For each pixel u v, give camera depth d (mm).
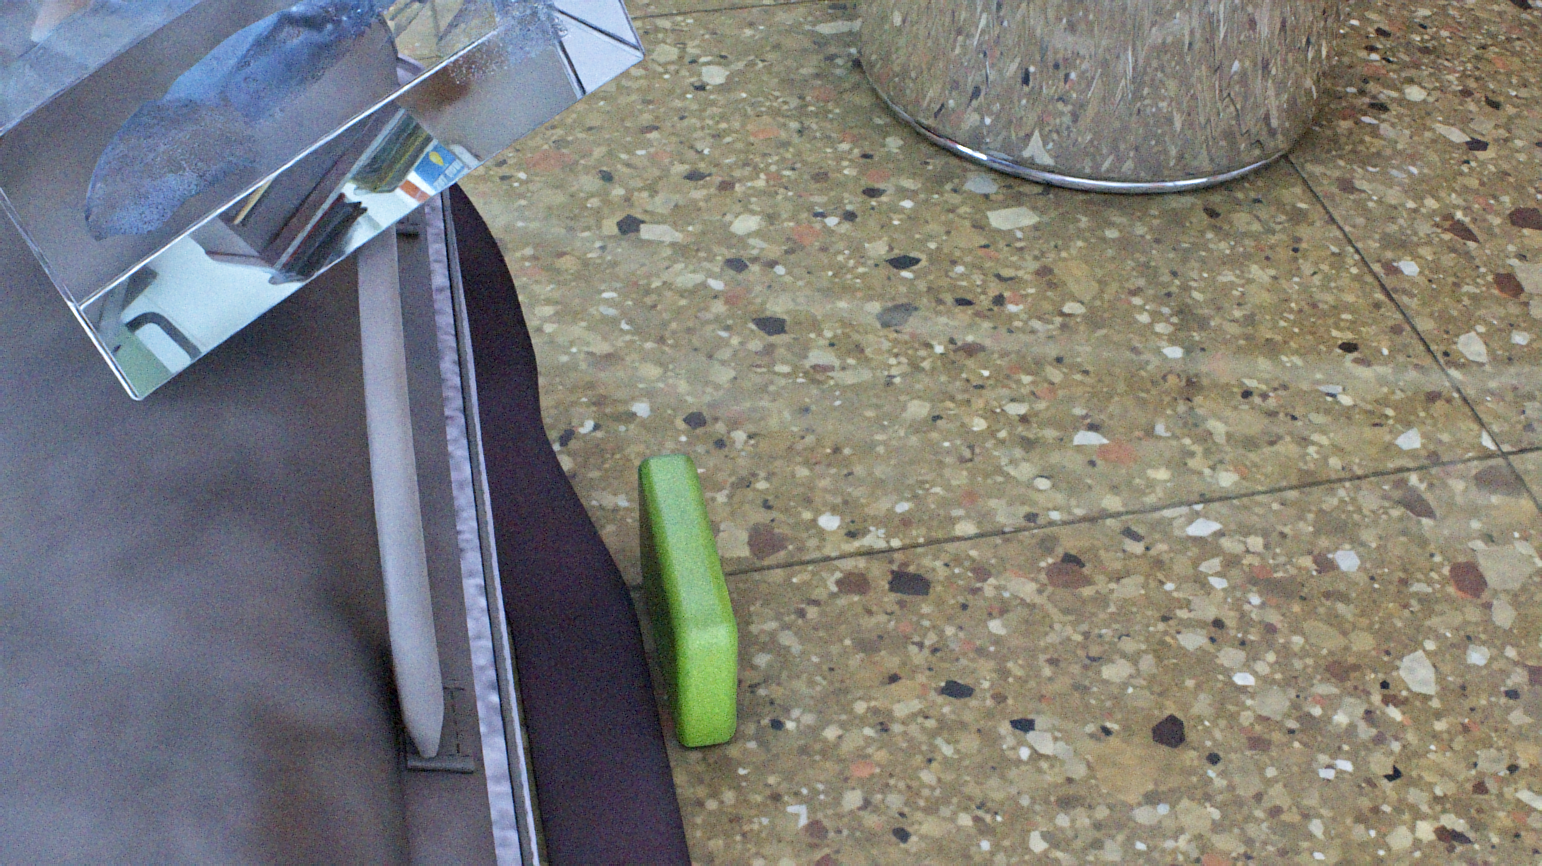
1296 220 849
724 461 719
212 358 360
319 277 395
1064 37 796
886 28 863
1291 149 893
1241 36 797
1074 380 760
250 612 315
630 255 811
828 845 593
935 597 671
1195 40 792
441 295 442
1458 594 679
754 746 621
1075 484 716
